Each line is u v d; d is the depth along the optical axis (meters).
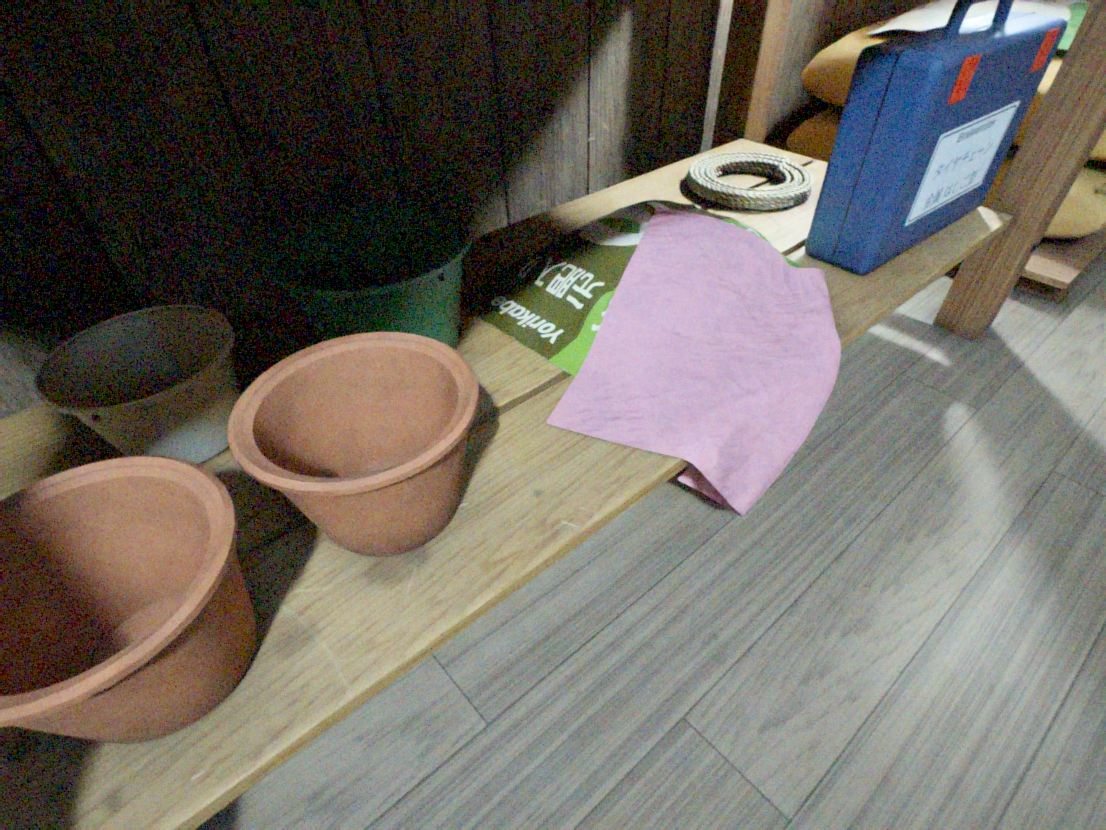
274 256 0.579
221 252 0.765
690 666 0.630
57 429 0.591
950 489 0.801
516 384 0.630
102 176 0.644
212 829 0.528
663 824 0.526
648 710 0.598
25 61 0.560
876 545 0.737
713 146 1.240
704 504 0.790
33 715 0.270
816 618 0.668
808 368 0.636
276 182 0.765
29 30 0.550
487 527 0.494
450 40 0.815
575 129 1.040
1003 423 0.892
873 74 0.649
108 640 0.415
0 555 0.356
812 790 0.543
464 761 0.566
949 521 0.762
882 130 0.669
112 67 0.603
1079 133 0.808
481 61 0.861
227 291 0.796
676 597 0.691
